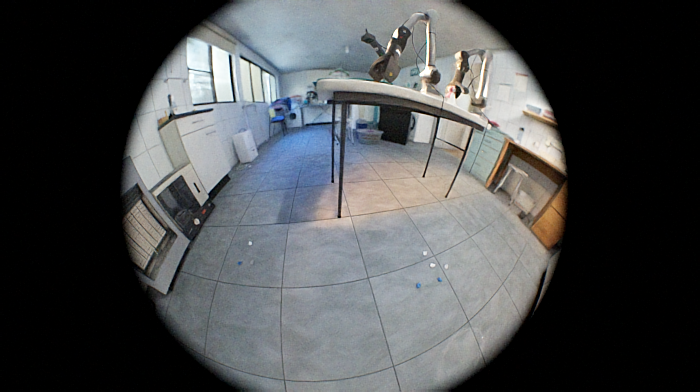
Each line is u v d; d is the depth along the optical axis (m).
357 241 0.690
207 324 0.210
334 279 0.516
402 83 3.152
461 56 0.308
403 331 0.309
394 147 2.176
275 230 0.728
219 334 0.202
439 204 0.927
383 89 0.362
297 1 0.455
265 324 0.313
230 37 0.660
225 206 0.874
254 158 1.769
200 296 0.299
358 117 2.562
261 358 0.189
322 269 0.555
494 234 0.604
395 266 0.558
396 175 1.305
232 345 0.189
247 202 0.930
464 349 0.158
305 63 2.785
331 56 2.435
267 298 0.408
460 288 0.397
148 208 0.215
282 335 0.292
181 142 0.493
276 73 2.956
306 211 0.873
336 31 1.264
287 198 0.984
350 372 0.192
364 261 0.590
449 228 0.720
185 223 0.527
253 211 0.849
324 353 0.254
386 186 1.131
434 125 2.499
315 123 4.566
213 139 0.865
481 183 1.263
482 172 1.281
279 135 3.275
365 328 0.339
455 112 0.430
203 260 0.464
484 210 0.832
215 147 0.911
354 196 1.012
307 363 0.214
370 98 0.408
